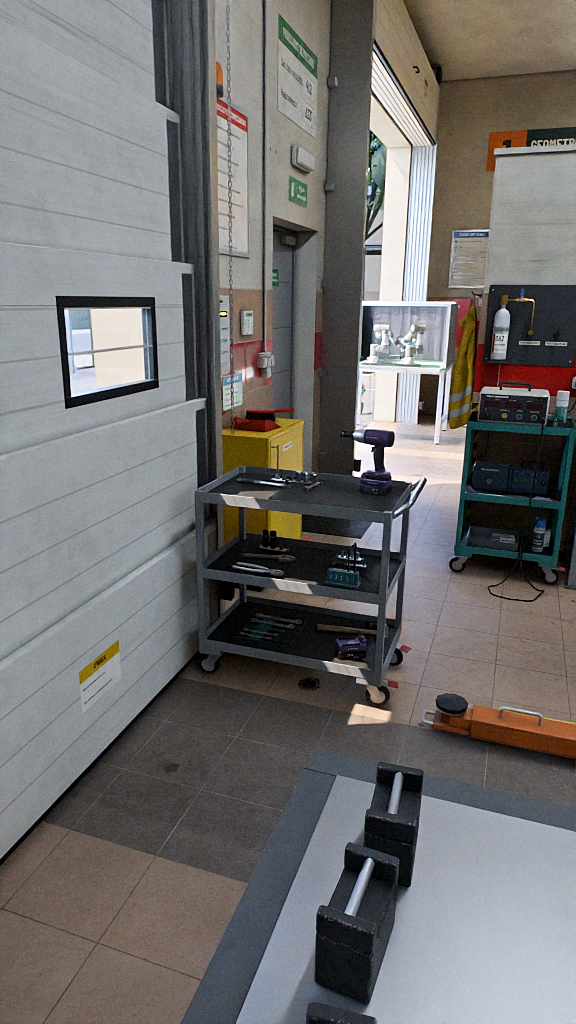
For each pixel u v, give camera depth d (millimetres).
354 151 5030
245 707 2758
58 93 2026
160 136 2585
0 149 1835
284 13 4020
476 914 1488
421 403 9056
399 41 5664
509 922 1470
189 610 2986
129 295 2425
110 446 2337
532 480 4004
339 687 2909
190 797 2257
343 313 5394
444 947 1411
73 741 2243
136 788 2295
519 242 3901
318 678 2976
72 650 2180
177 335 2792
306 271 5214
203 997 1310
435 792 1865
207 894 1891
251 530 3740
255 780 2341
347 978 1291
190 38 2621
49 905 1850
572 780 2361
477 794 1860
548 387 4066
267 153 4010
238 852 2036
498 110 8521
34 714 2031
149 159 2531
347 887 1397
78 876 1944
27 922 1799
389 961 1380
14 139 1880
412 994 1315
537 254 3888
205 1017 1274
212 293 2842
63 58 2030
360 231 5176
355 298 5330
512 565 4282
